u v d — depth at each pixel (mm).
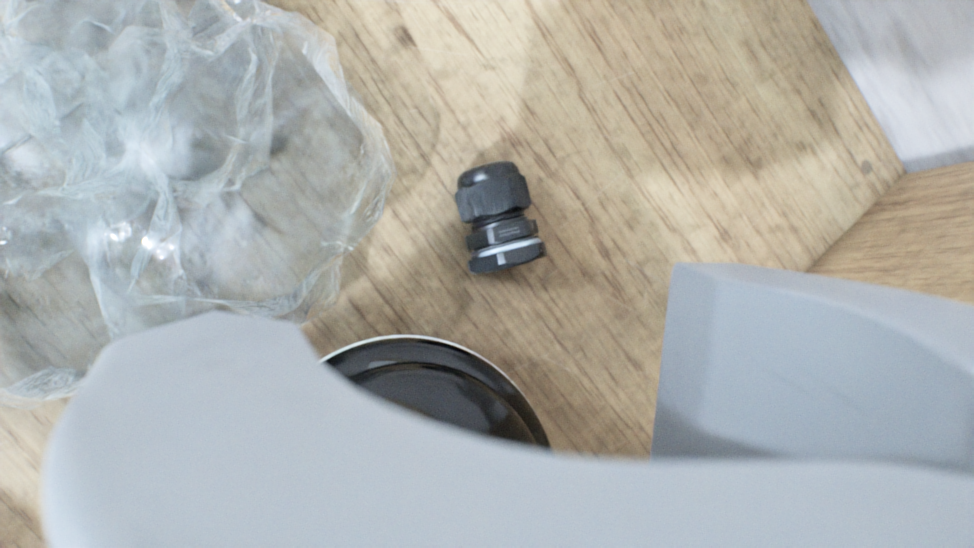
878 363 75
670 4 323
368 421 53
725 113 332
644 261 315
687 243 323
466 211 269
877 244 323
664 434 130
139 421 56
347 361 228
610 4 312
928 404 67
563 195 302
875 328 75
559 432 299
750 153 336
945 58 327
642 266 315
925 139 362
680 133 323
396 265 277
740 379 98
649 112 318
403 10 280
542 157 299
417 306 280
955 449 63
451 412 222
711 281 104
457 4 288
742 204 334
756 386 96
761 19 340
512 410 239
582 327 304
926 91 345
